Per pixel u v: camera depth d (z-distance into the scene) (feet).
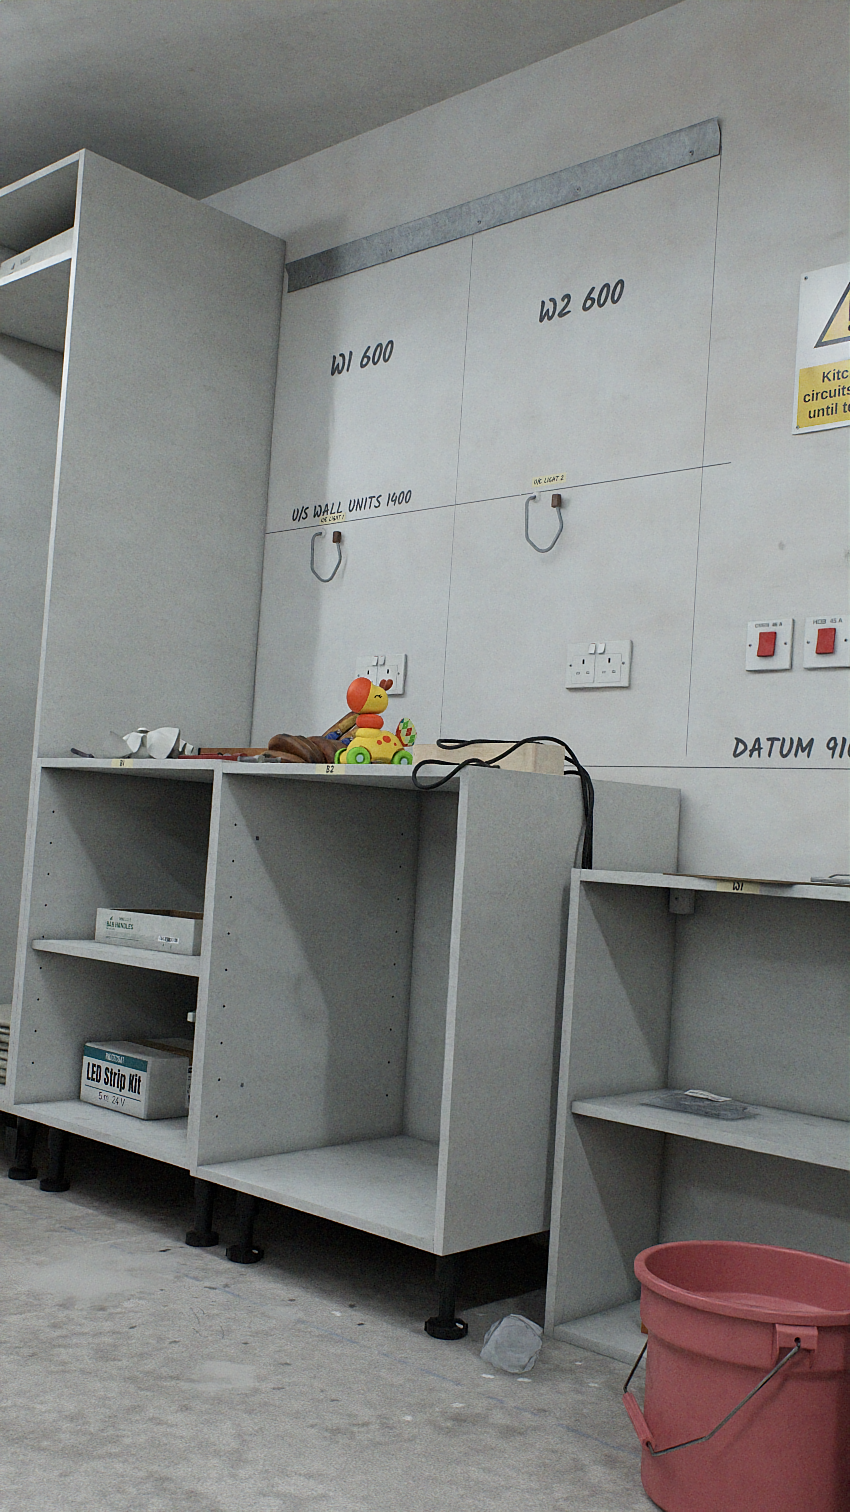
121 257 10.415
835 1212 7.496
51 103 10.887
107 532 10.350
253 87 10.454
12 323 11.620
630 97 9.305
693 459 8.743
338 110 10.697
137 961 9.063
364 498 10.669
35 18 9.765
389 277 10.686
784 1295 6.167
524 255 9.804
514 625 9.588
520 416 9.707
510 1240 9.182
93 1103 9.976
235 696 11.194
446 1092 7.164
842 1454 5.394
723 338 8.672
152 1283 7.941
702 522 8.661
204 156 11.559
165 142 11.371
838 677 7.979
